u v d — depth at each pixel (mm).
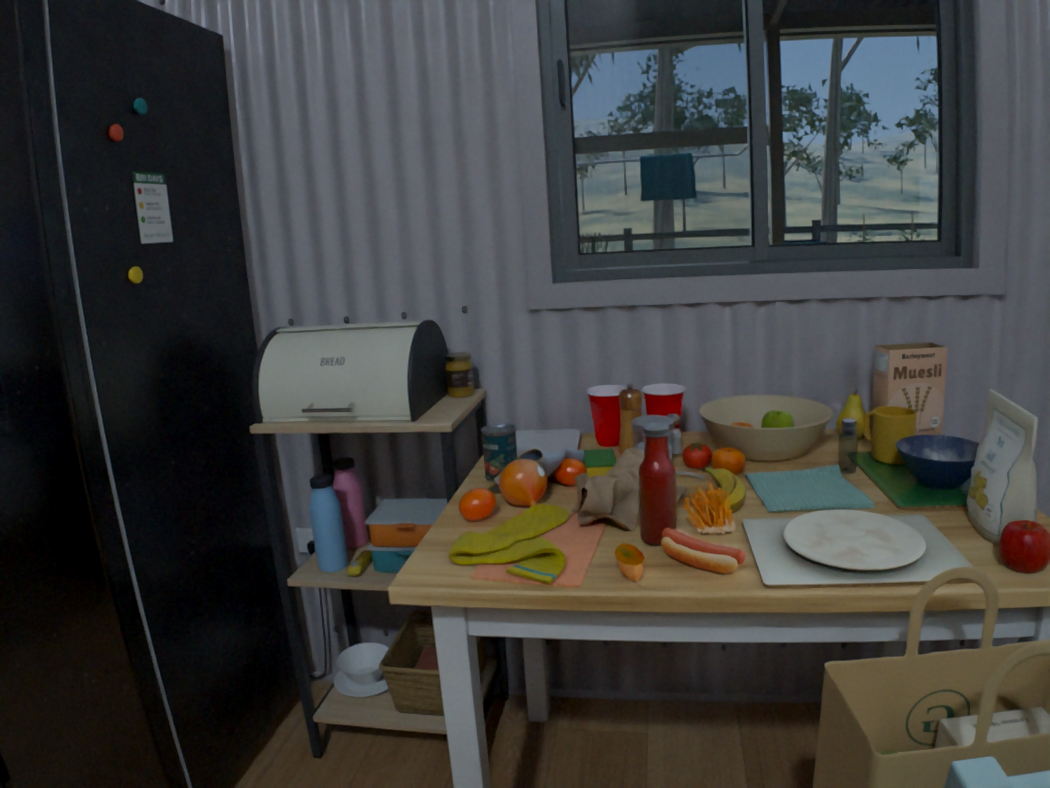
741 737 1630
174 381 1407
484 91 1548
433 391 1534
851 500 1135
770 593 880
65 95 1101
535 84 1510
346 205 1644
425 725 1569
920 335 1498
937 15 1403
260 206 1681
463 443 1732
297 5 1558
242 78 1628
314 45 1583
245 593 1635
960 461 1085
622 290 1579
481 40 1523
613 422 1509
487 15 1497
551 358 1650
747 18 1449
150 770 1291
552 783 1532
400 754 1651
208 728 1452
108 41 1196
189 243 1461
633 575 936
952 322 1477
